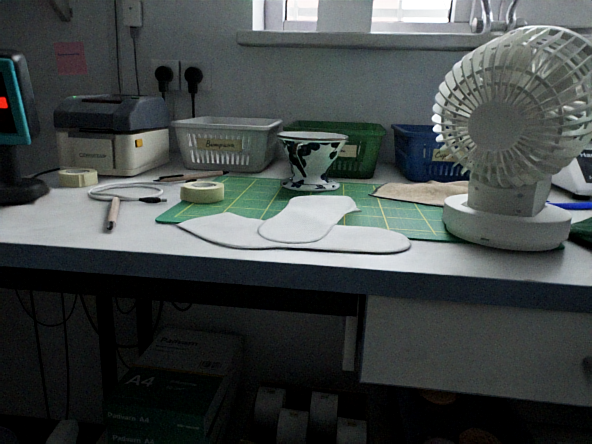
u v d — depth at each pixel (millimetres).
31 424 1374
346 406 1085
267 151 891
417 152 796
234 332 1246
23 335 1329
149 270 426
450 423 1007
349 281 405
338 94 1050
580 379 416
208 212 555
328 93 1052
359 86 1040
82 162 766
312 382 1258
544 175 431
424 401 1047
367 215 567
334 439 1019
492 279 389
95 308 1278
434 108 461
